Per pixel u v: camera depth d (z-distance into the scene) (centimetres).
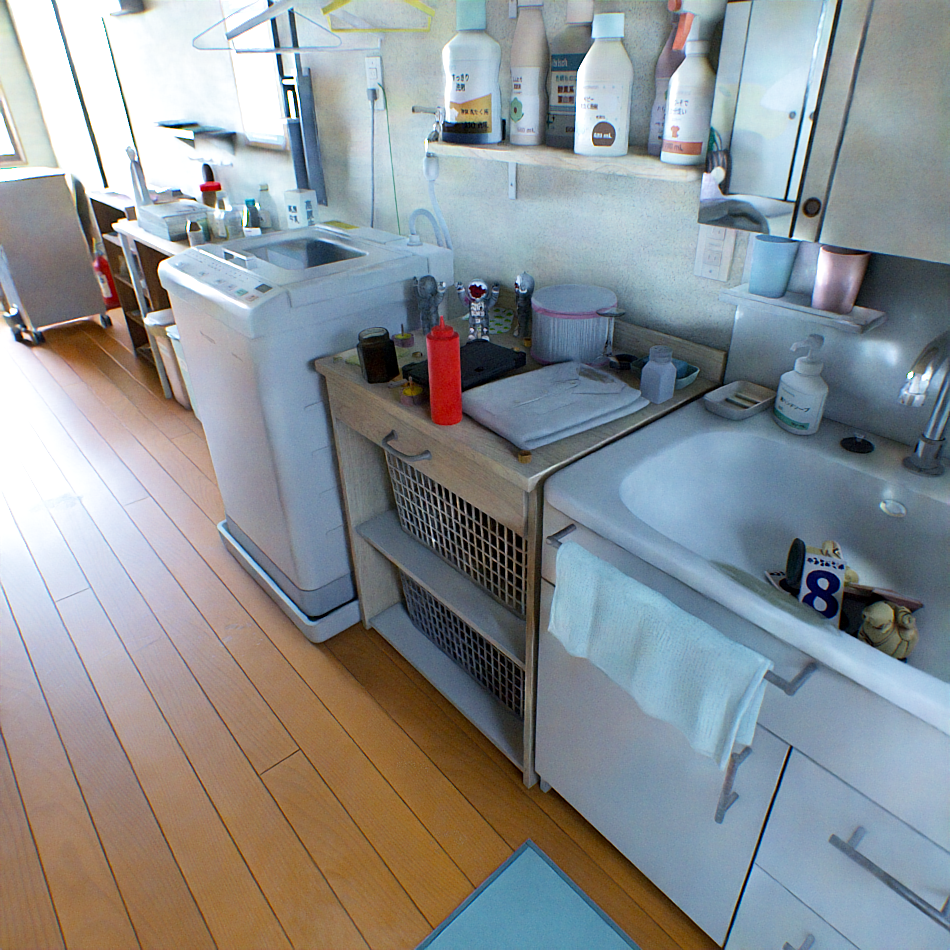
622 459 108.1
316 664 179.0
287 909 127.4
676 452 112.4
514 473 106.2
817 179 89.8
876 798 78.2
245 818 143.0
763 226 97.4
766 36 88.3
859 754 77.8
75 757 156.9
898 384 107.1
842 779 81.5
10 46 446.8
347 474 163.5
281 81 208.0
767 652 82.8
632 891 128.4
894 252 85.9
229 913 127.1
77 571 215.1
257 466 171.8
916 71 77.7
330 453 167.5
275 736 160.2
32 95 463.6
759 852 96.9
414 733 159.8
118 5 272.6
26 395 333.3
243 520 200.8
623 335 145.5
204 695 171.3
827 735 80.3
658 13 116.7
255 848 137.5
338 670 177.0
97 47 338.8
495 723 157.3
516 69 129.5
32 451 284.0
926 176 80.5
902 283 101.6
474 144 139.4
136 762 155.3
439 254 165.7
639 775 112.9
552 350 138.5
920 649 93.3
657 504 112.1
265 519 183.1
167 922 126.0
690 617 83.9
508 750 151.1
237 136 254.6
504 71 146.8
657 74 111.1
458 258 181.1
